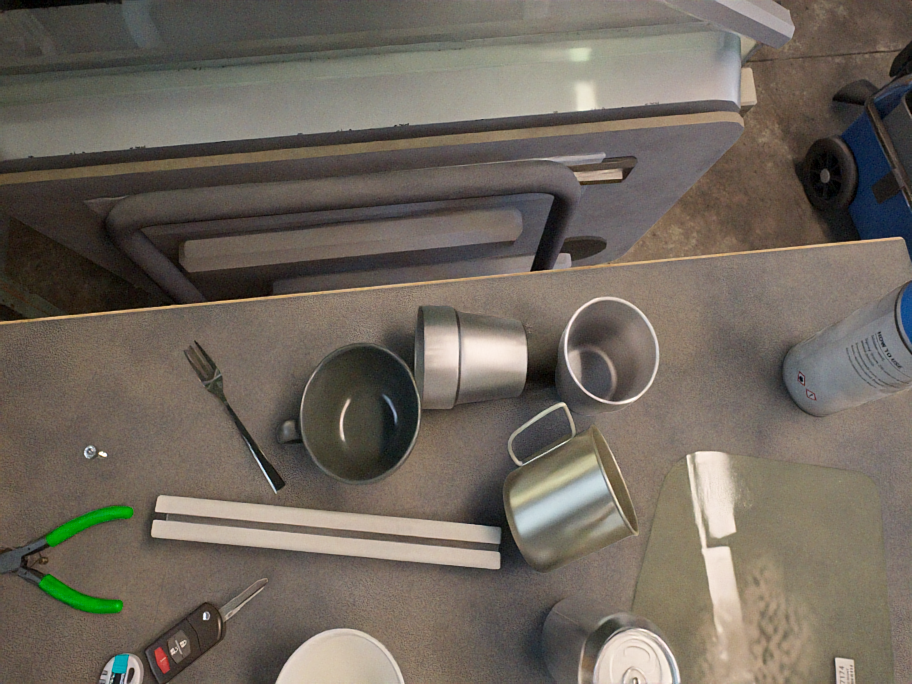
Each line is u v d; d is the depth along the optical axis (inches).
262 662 20.17
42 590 20.50
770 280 24.22
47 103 29.15
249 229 37.90
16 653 19.99
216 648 20.23
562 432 22.42
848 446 22.64
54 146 29.11
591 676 14.52
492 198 36.77
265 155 29.79
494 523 21.53
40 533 20.95
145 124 29.39
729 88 31.43
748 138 65.23
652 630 14.92
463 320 20.58
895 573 21.55
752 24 26.31
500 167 30.42
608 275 24.05
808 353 21.64
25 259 59.12
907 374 17.87
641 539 21.56
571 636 16.45
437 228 38.28
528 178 30.40
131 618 20.37
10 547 20.67
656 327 23.57
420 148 30.29
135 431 21.92
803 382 21.95
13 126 29.03
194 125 29.53
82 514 21.15
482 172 30.22
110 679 19.62
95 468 21.55
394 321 23.28
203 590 20.66
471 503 21.68
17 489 21.29
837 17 69.64
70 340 22.68
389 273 48.41
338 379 21.53
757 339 23.58
